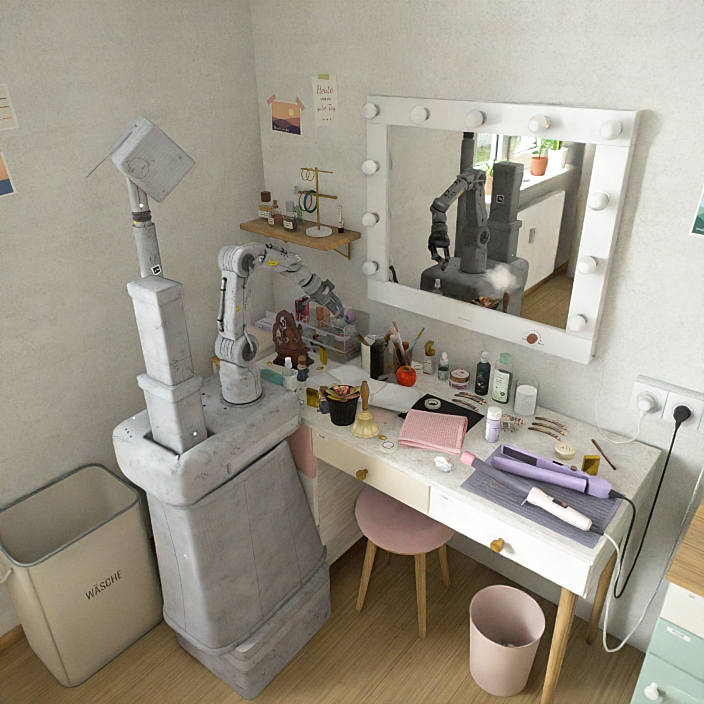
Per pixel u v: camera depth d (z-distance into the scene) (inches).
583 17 54.13
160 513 61.82
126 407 81.44
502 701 70.67
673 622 51.11
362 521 73.15
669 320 59.04
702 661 50.70
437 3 62.19
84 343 73.99
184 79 74.01
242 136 83.15
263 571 68.52
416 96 67.64
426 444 63.65
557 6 55.15
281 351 79.95
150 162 51.09
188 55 73.49
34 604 66.09
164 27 70.16
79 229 69.37
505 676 68.90
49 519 76.01
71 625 69.40
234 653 67.99
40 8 59.86
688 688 52.62
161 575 68.04
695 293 56.63
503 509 56.08
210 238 84.01
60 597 67.10
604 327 63.54
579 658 75.34
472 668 72.59
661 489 66.19
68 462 77.08
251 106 82.85
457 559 89.71
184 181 78.17
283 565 71.33
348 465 68.19
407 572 87.70
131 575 74.25
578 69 55.97
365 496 75.78
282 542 70.21
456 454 62.85
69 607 68.45
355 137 75.10
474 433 66.69
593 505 56.14
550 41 56.62
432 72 65.35
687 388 60.35
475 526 58.74
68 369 73.36
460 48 62.39
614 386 65.27
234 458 60.78
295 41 75.56
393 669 74.42
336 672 74.19
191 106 75.81
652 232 57.07
